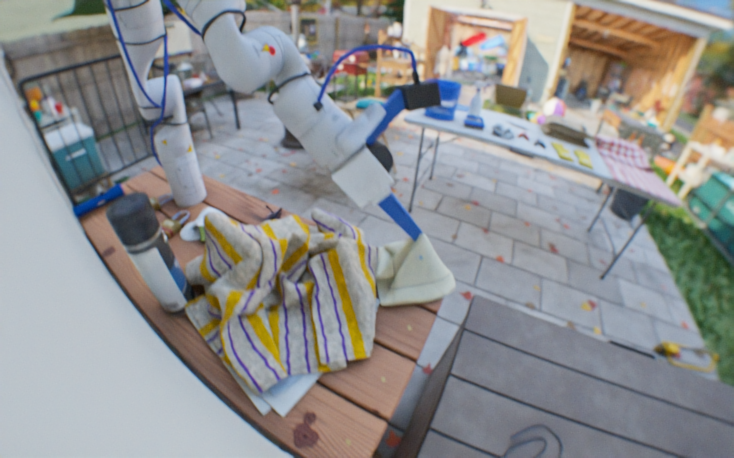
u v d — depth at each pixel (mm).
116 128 3857
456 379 553
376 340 402
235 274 400
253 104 4746
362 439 282
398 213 417
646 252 1718
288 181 2457
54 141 1395
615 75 7100
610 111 2480
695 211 2194
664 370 479
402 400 1018
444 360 840
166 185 759
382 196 393
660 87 4891
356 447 274
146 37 355
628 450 357
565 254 1734
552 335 624
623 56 6964
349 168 354
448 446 434
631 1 3714
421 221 2032
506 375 549
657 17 3685
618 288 1440
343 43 8973
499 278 1575
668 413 392
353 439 282
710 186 2027
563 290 1467
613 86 6947
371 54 10946
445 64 6649
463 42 11478
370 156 348
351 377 352
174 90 515
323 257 450
